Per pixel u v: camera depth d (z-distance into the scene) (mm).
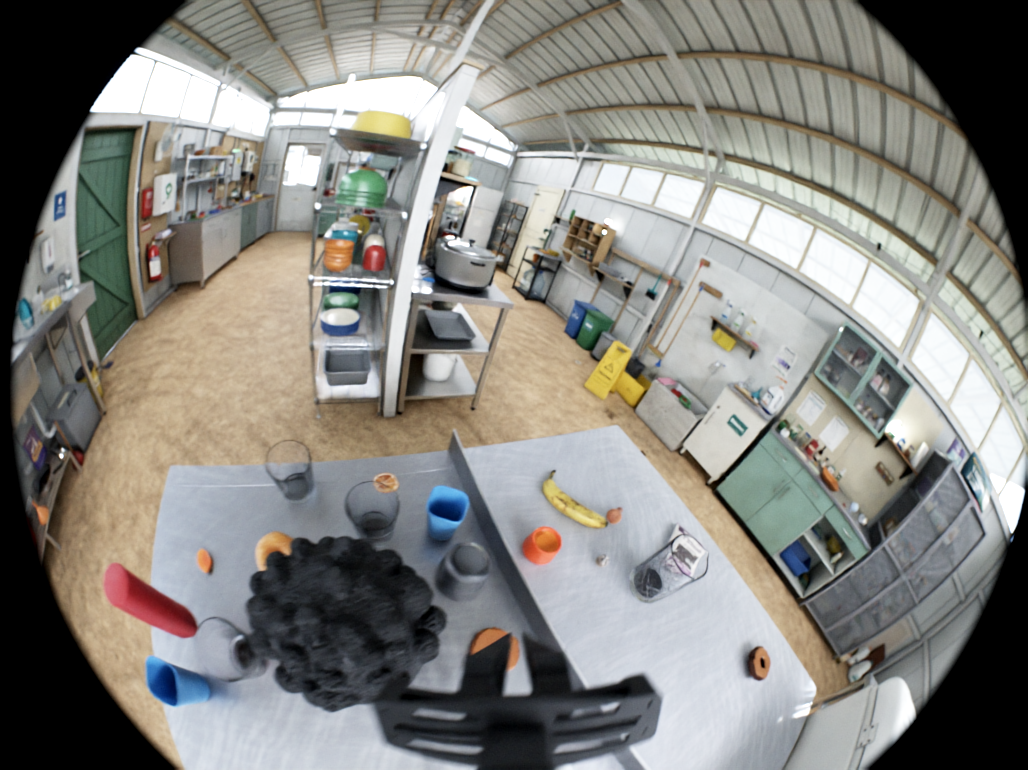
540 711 80
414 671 239
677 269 3066
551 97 3202
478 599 406
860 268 1496
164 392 1005
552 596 447
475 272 1550
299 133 3310
